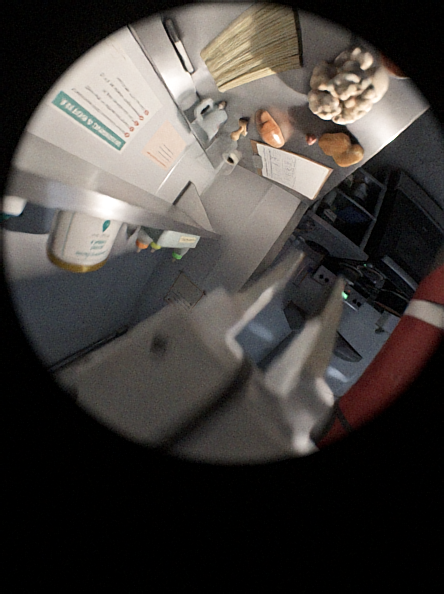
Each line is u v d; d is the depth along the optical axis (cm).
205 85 25.0
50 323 21.5
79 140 15.6
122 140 24.1
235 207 69.2
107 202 11.1
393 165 55.6
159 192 47.9
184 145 43.1
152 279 75.0
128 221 15.2
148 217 18.3
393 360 7.3
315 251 105.5
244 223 67.0
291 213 63.0
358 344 89.5
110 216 12.3
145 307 74.1
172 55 16.0
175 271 72.0
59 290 23.8
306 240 104.3
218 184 73.0
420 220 44.6
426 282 9.1
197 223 56.5
